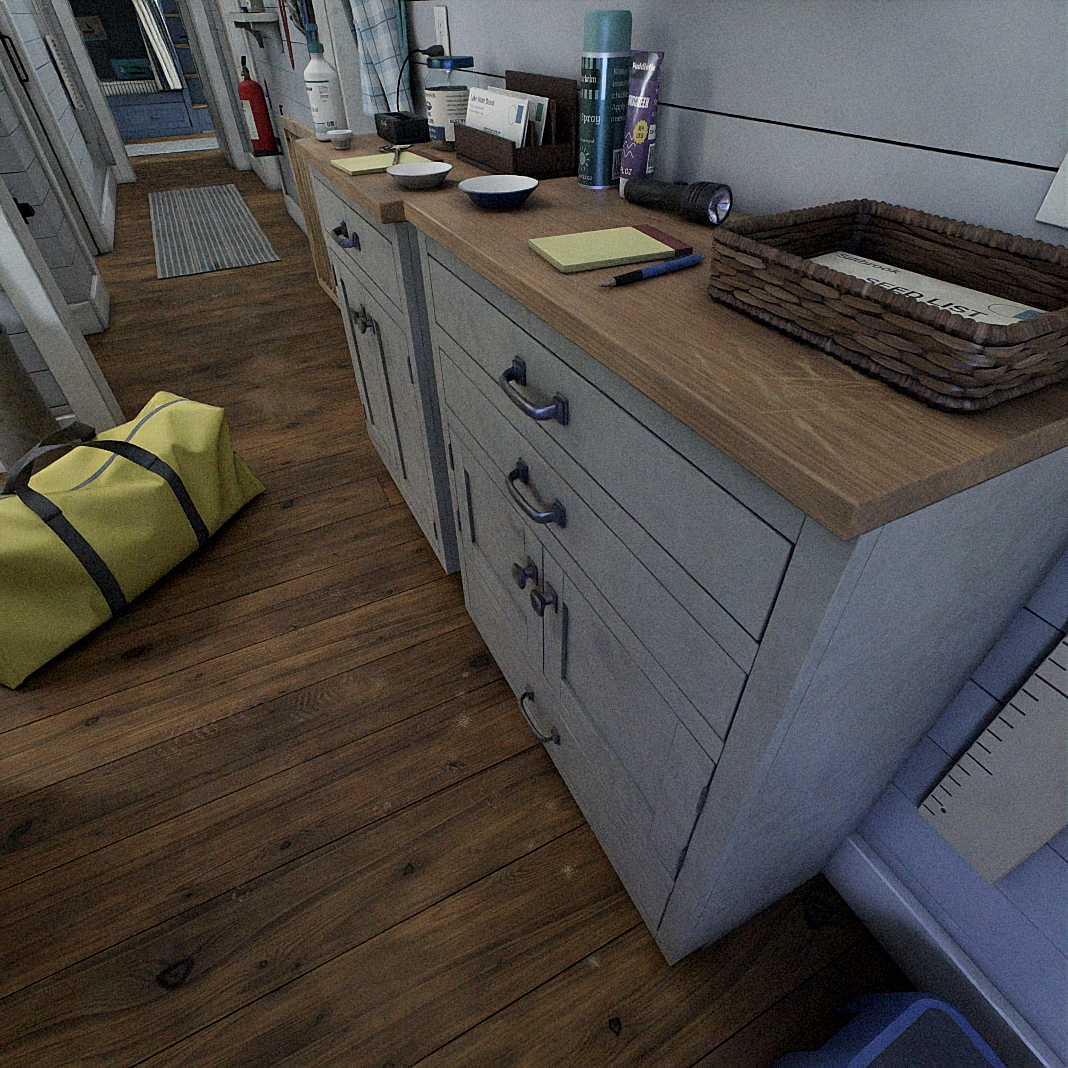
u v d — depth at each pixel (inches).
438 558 59.45
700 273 24.08
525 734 49.02
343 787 45.95
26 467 53.70
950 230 20.70
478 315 31.00
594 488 25.23
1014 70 19.46
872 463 14.06
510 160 39.67
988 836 28.37
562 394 25.21
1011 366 15.05
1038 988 29.26
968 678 27.27
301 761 47.59
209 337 110.01
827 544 14.83
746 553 17.70
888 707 23.84
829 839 35.12
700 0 29.23
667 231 28.56
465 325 33.20
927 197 22.91
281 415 88.36
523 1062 33.82
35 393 70.64
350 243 48.27
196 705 51.61
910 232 22.11
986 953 31.44
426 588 61.53
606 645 29.26
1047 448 15.85
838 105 24.84
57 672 54.45
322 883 40.92
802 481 14.14
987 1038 32.09
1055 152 19.18
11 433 69.46
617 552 25.14
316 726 49.90
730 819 23.49
